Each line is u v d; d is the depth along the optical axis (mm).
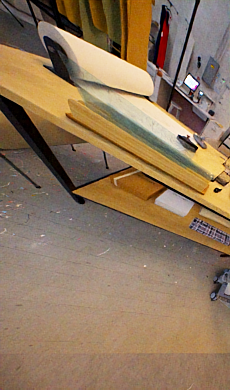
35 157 906
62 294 629
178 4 2718
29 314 548
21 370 474
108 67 411
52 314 580
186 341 804
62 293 631
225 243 1195
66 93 341
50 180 879
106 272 772
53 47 318
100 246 828
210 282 1143
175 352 745
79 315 622
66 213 825
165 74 2325
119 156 346
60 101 313
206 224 1187
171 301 882
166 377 670
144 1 941
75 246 758
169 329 790
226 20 2755
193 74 3595
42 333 540
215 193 507
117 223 972
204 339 866
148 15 1020
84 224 847
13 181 765
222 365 841
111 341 633
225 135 4839
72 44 323
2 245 609
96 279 729
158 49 3152
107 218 951
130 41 1050
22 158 858
